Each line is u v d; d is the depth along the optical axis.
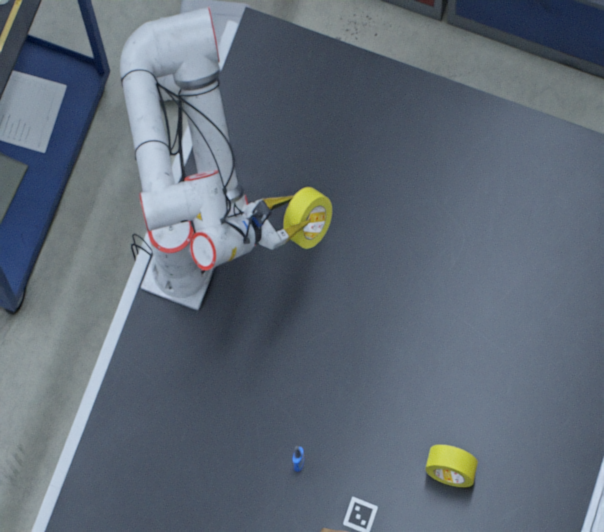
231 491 4.248
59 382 5.127
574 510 4.216
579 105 5.321
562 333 4.335
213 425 4.293
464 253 4.396
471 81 5.351
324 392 4.309
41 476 5.053
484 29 5.351
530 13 5.182
